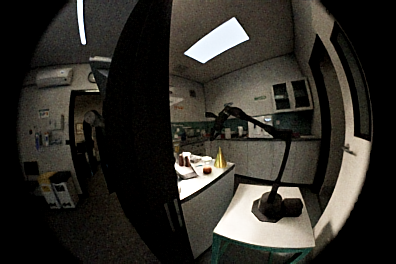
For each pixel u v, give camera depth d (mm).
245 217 335
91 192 1127
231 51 1592
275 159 1336
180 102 2634
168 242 166
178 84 2608
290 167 1110
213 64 2114
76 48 584
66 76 685
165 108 218
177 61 1911
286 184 1159
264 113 1932
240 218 338
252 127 1682
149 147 178
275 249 112
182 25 972
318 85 636
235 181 1808
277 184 310
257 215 315
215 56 1795
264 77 1806
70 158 865
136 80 162
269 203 308
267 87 1797
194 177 582
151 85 195
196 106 3032
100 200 1020
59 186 455
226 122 2746
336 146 441
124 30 139
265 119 1485
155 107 202
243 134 2163
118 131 149
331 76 404
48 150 515
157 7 171
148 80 190
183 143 2004
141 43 160
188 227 378
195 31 1110
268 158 1438
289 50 1110
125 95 158
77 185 857
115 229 591
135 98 162
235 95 2464
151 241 146
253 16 687
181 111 2644
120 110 152
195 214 418
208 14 785
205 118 3283
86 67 1041
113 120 143
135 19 145
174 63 1974
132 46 157
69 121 898
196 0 566
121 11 481
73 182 810
